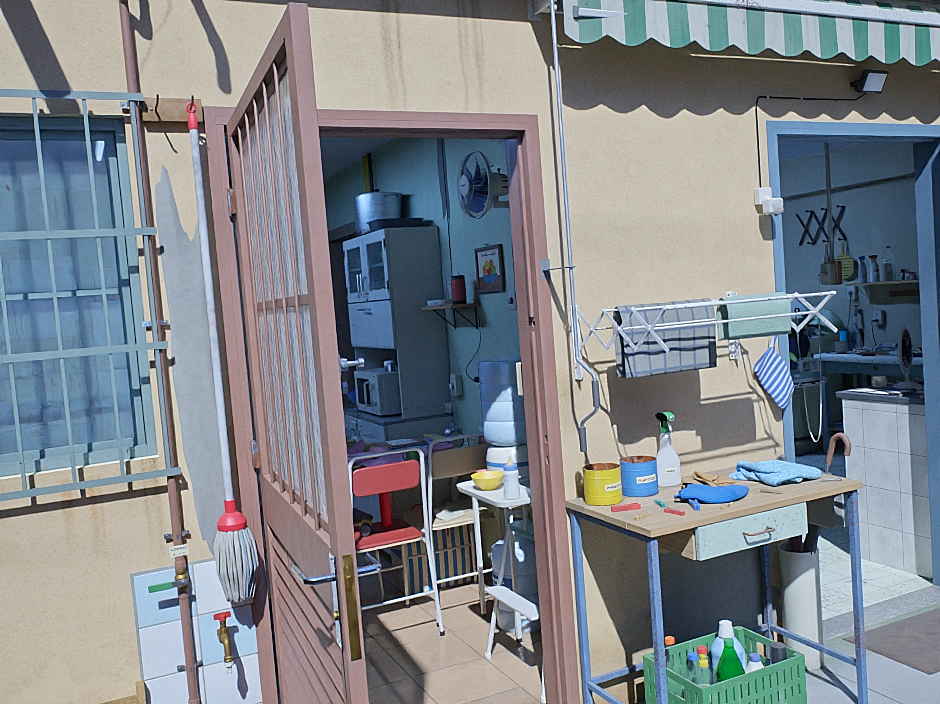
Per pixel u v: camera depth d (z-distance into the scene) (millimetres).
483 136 2900
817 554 3236
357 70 2591
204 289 2408
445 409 4941
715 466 3230
